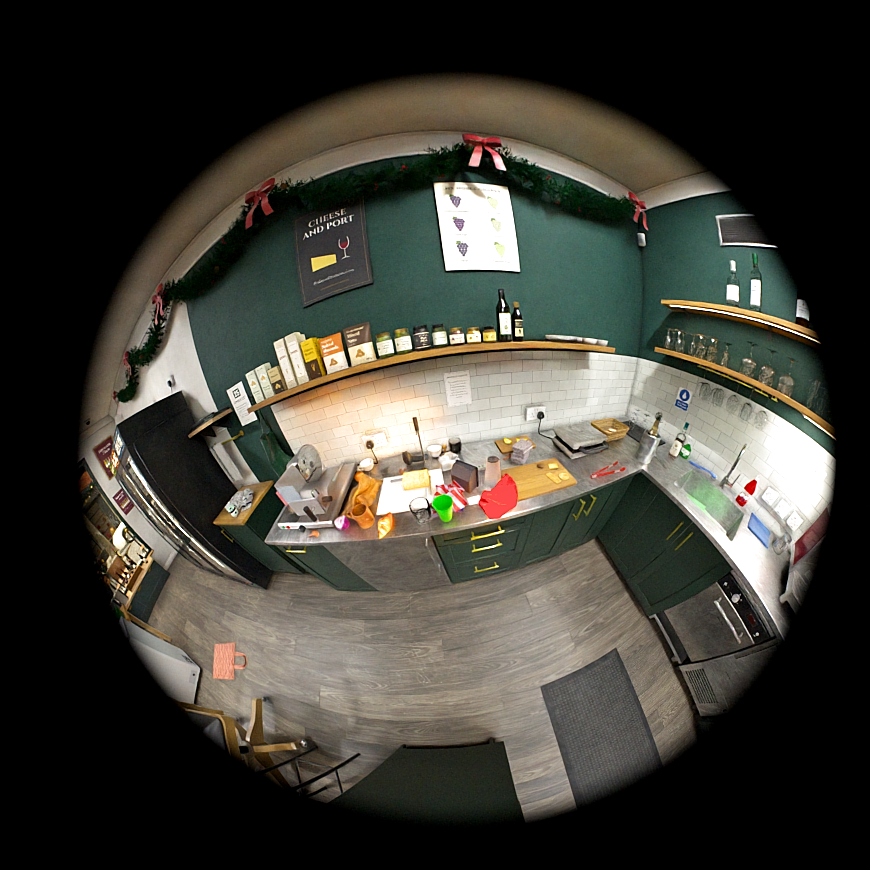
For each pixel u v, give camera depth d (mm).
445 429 1200
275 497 1178
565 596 1030
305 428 1017
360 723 334
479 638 899
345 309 728
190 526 511
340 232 468
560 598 1029
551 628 862
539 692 511
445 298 794
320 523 721
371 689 569
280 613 904
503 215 527
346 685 556
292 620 885
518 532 904
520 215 530
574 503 871
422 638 921
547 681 561
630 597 833
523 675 633
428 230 566
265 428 950
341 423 1054
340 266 582
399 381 991
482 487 912
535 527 912
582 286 784
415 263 666
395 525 767
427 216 514
